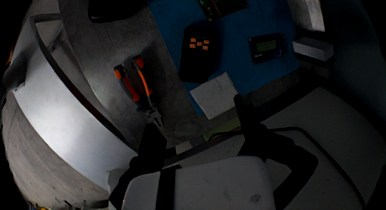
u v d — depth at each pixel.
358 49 0.214
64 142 0.540
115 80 0.323
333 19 0.262
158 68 0.337
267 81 0.415
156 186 0.090
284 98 0.805
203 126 0.434
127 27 0.279
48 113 0.459
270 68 0.399
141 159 0.135
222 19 0.314
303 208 0.203
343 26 0.234
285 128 0.380
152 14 0.278
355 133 0.244
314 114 0.377
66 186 1.515
